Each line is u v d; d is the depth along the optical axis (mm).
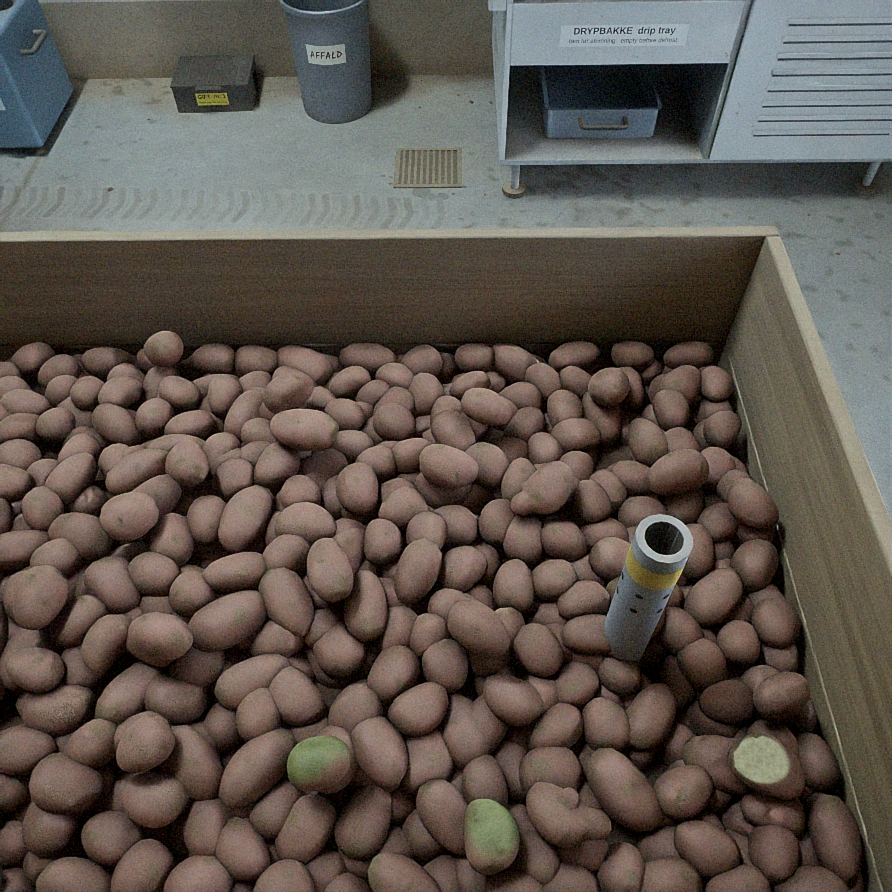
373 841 765
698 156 2157
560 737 817
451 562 910
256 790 774
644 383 1163
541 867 741
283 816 775
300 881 741
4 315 1154
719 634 893
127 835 768
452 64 2683
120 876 747
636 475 1009
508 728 839
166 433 1047
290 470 979
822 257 2110
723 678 861
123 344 1204
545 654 847
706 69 2116
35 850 768
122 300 1129
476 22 2573
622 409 1137
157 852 761
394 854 757
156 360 1094
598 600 879
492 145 2451
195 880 740
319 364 1141
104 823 773
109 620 849
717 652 869
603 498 967
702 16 1857
